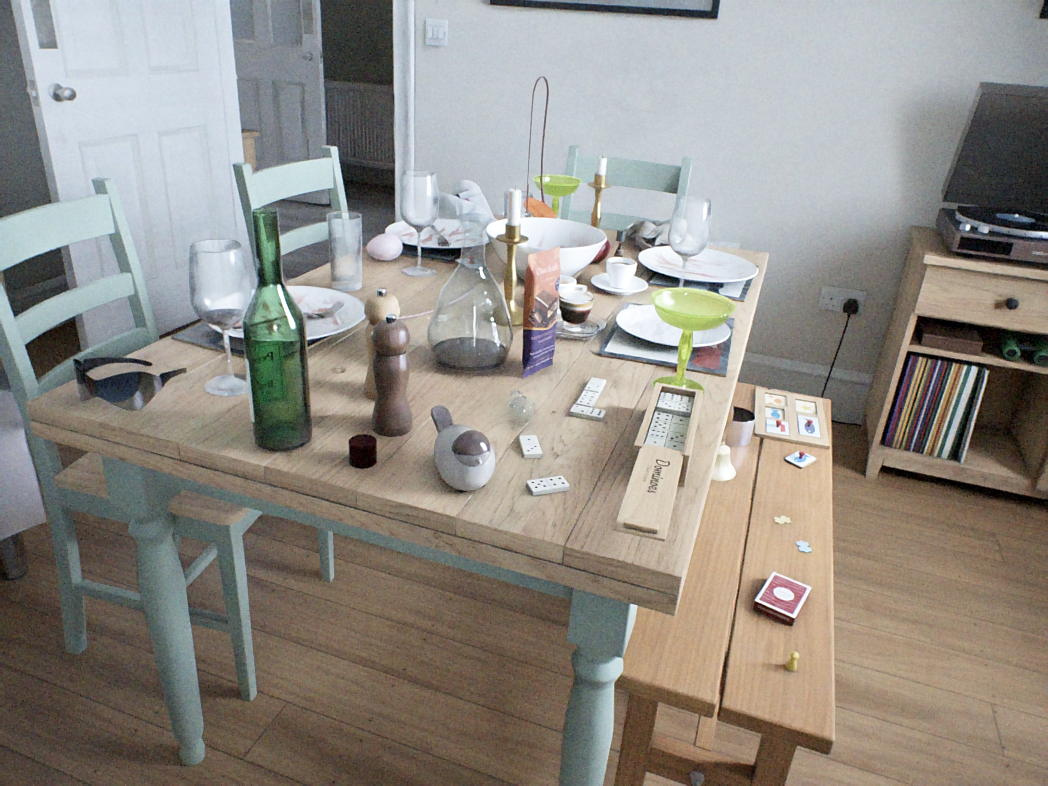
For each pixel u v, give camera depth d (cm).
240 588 143.8
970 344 225.7
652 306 149.4
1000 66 228.8
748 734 156.0
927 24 230.9
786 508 148.3
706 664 110.8
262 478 95.9
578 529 86.8
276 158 537.6
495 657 170.8
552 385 120.3
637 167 231.1
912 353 234.6
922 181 247.4
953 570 208.4
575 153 233.0
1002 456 245.2
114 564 191.2
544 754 149.0
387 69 580.0
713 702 104.8
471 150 294.8
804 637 116.9
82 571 188.2
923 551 215.4
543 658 171.3
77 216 150.2
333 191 210.0
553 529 86.5
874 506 234.7
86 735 147.0
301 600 183.5
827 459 166.4
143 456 101.9
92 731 147.8
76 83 259.7
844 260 264.7
